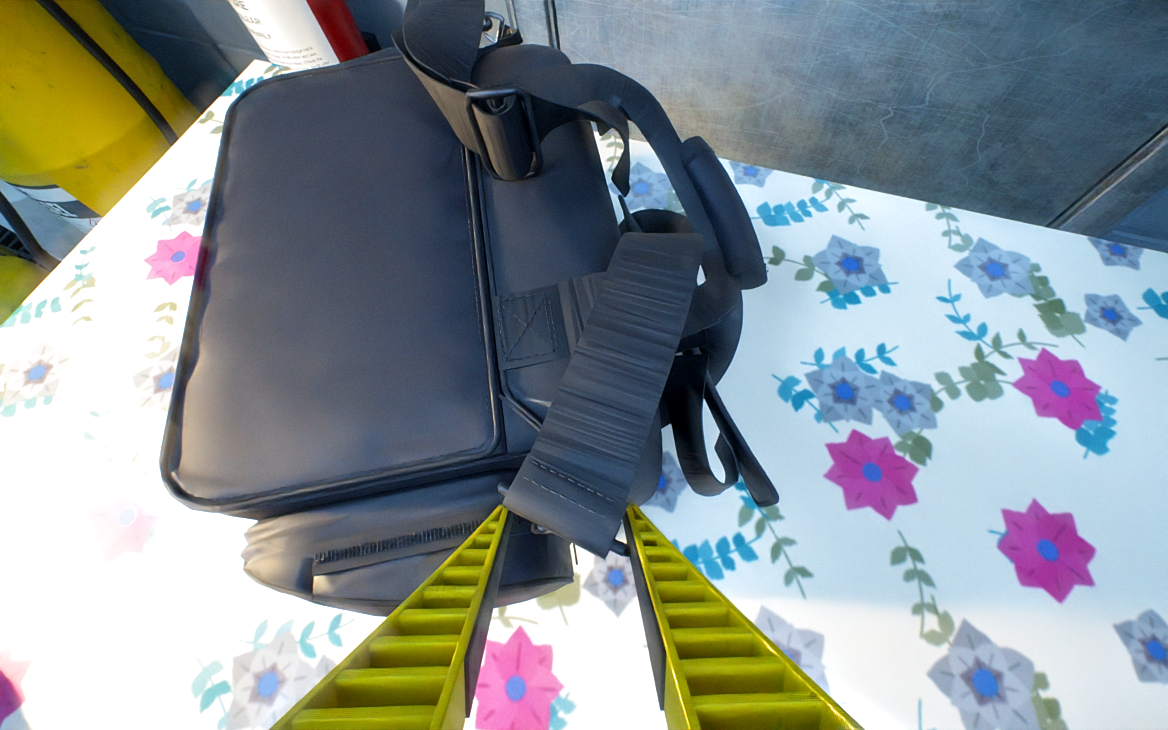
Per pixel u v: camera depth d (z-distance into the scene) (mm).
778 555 347
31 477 397
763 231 467
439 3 278
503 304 222
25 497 390
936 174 738
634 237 216
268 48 710
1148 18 509
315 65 730
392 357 212
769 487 236
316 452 198
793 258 452
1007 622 324
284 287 231
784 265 449
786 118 739
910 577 338
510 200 248
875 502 359
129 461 399
